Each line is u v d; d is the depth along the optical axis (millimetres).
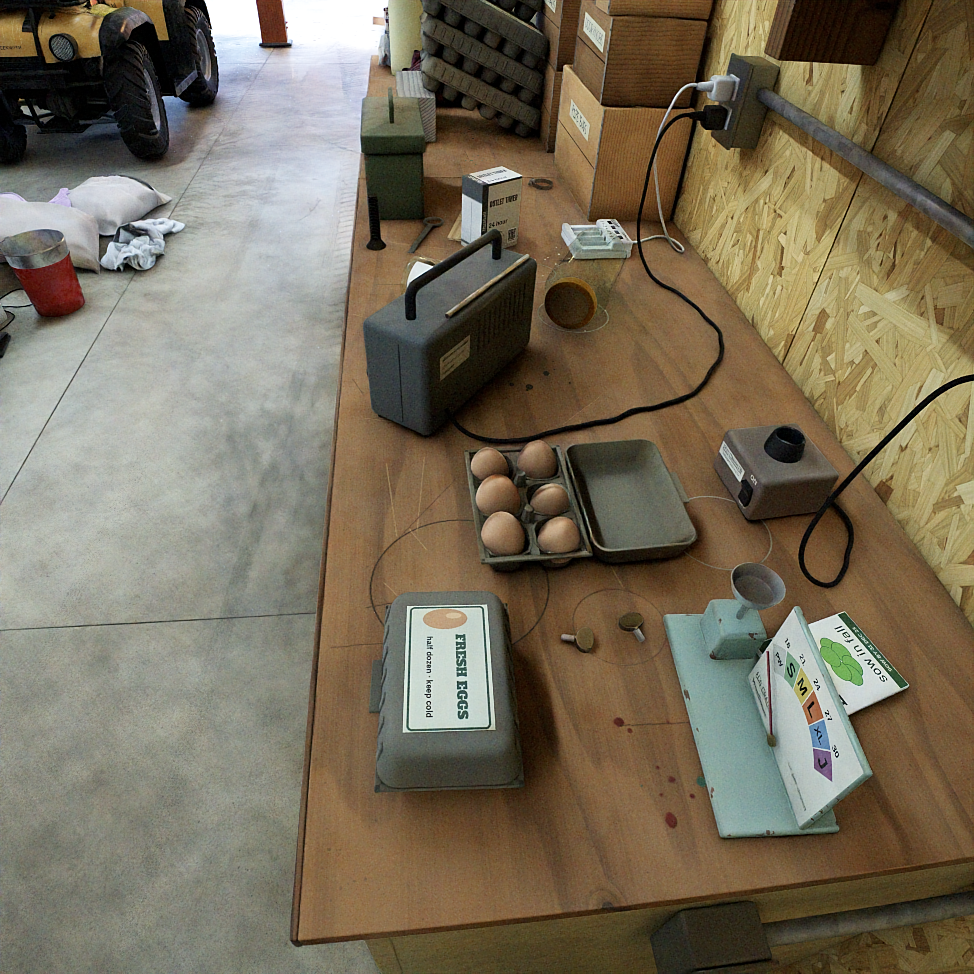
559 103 1371
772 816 461
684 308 1006
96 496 1909
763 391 856
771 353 923
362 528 660
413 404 729
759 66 863
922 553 664
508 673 479
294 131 4408
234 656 1552
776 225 904
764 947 490
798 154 841
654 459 707
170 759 1370
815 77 794
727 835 452
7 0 3145
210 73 4820
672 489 666
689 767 497
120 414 2183
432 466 729
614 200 1205
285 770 1365
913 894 603
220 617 1629
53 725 1410
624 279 1067
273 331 2581
